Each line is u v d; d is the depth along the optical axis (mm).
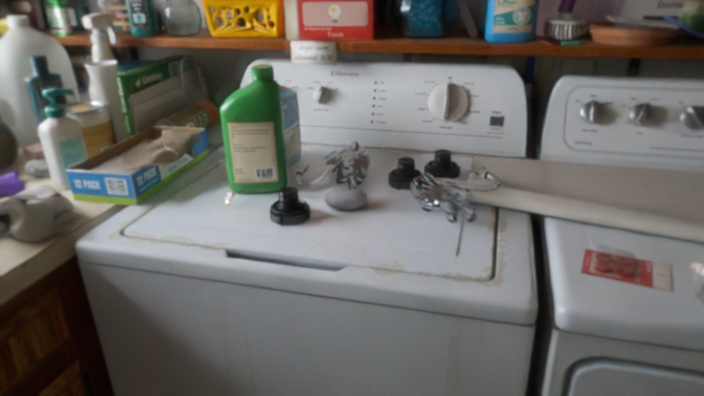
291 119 1052
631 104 1032
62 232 817
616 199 865
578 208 809
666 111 1016
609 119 1041
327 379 779
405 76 1157
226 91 1523
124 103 1215
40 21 1451
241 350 802
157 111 1239
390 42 1111
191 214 875
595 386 658
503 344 672
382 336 719
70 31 1342
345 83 1191
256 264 731
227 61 1484
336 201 862
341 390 780
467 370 703
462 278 690
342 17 1139
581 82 1057
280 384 809
